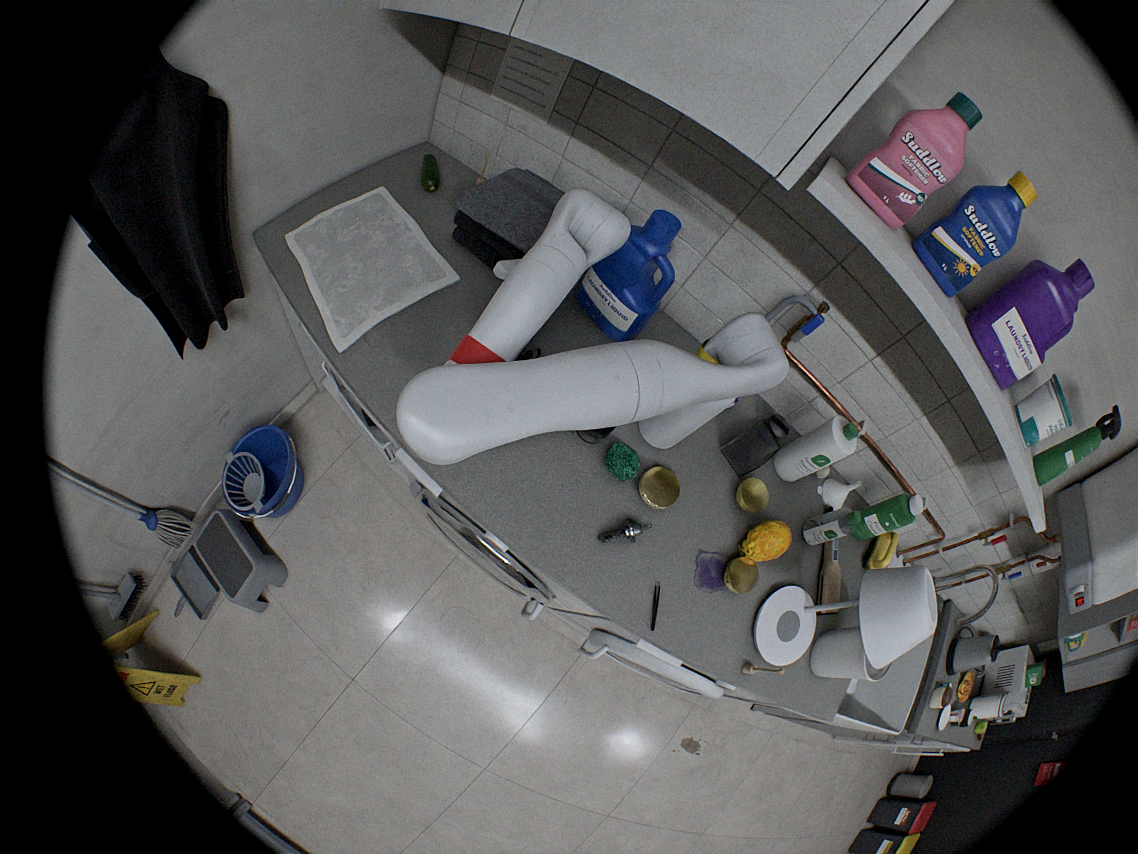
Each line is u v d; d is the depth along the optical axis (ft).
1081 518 1.249
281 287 1.951
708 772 3.687
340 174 2.460
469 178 3.060
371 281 2.233
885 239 1.278
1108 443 1.146
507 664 3.823
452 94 2.624
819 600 2.447
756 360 1.723
